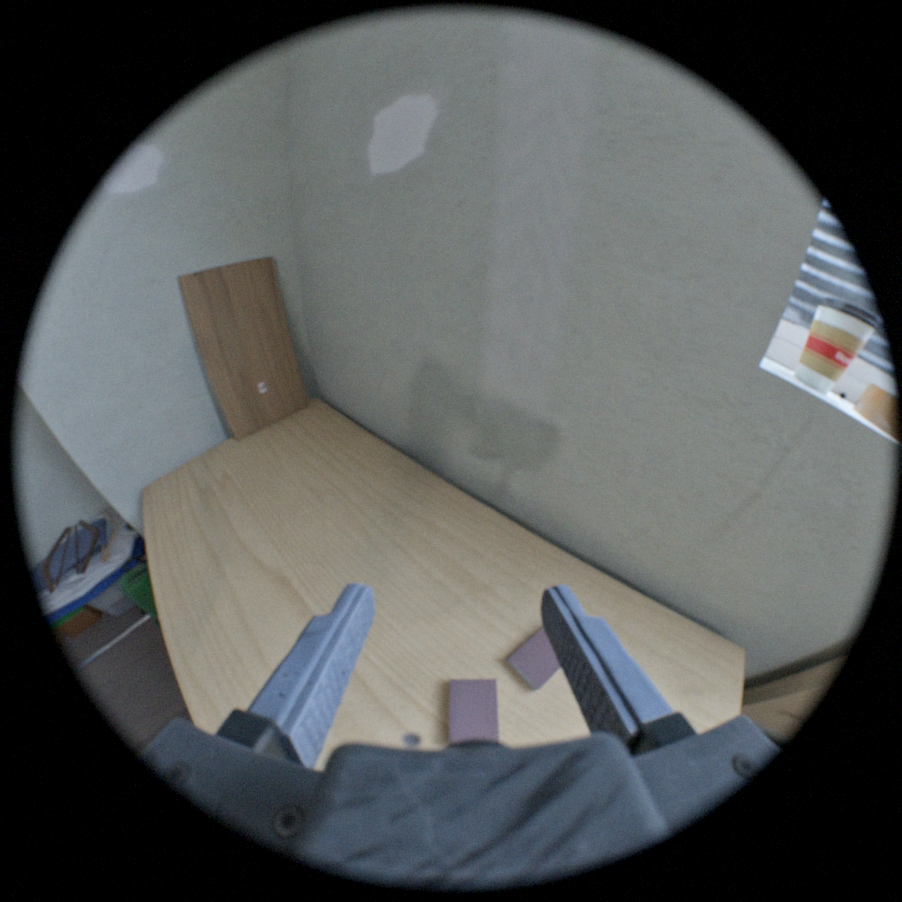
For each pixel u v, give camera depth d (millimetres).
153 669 626
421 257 469
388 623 417
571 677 69
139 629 728
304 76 332
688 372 291
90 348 364
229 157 410
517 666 349
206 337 603
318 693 52
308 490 643
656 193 208
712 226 189
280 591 434
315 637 69
